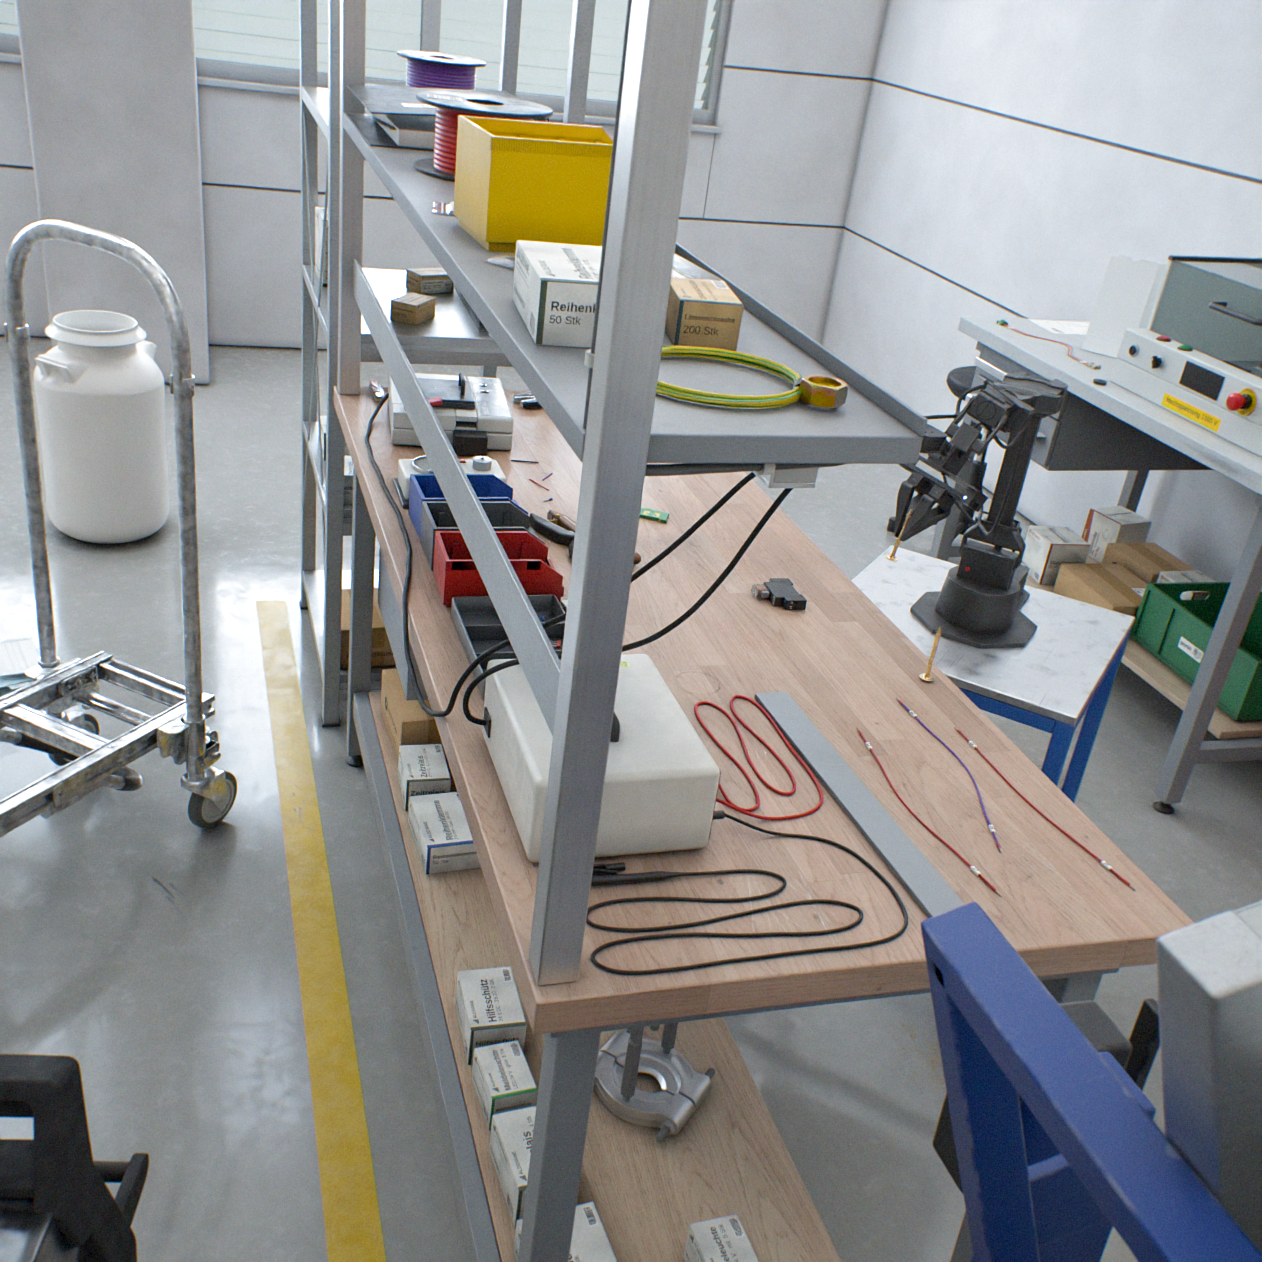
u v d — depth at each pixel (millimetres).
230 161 5494
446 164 1984
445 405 2483
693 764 1405
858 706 1784
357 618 2906
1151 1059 1131
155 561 3906
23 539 3936
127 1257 1202
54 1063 1121
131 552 3941
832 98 6050
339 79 2574
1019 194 5031
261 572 3920
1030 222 4969
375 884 2718
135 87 4797
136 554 3933
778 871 1439
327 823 2881
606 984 1254
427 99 1941
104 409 3738
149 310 5146
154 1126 2143
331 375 2829
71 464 3808
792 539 2279
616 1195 1874
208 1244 1973
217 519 4216
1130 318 3621
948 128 5479
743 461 1089
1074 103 4728
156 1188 2046
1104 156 4581
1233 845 3208
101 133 4834
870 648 1942
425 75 3041
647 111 898
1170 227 4289
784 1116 2298
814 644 1933
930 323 5631
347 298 2605
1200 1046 631
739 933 1334
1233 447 3030
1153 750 3570
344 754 3123
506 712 1469
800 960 1315
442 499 2069
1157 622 3593
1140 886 1493
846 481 5189
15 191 5344
